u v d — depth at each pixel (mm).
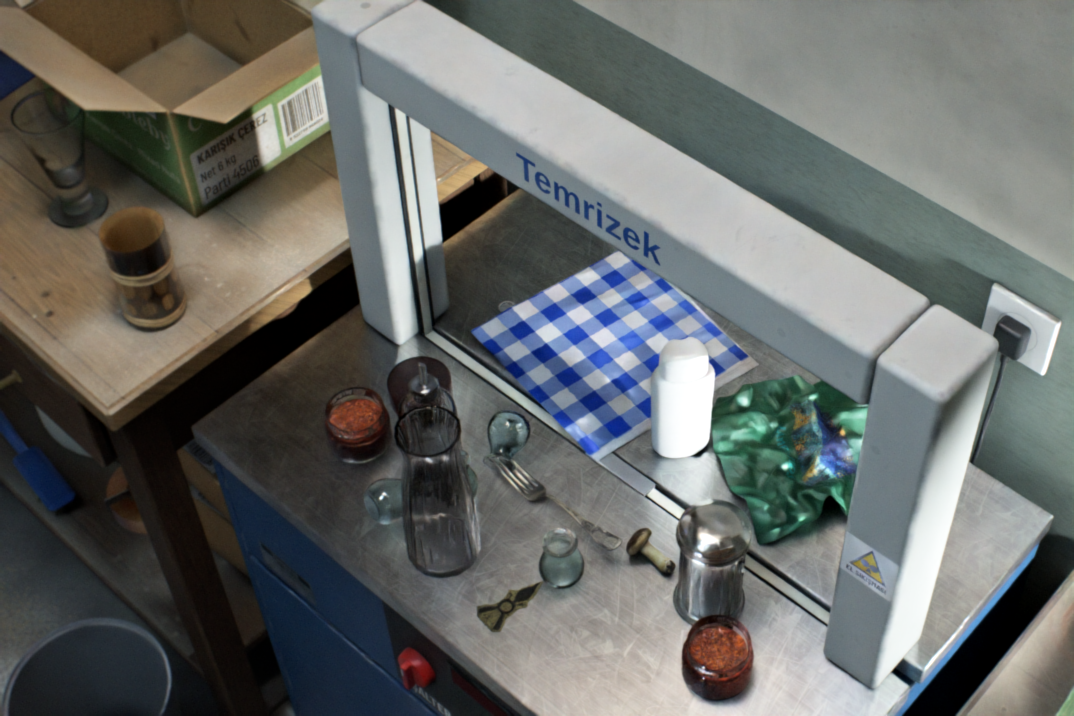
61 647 2205
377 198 1699
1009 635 2023
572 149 1428
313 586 1849
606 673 1595
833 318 1301
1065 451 1745
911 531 1385
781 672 1606
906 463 1328
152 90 2083
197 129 1850
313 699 2157
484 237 2013
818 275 1334
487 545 1693
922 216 1681
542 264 1985
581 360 1876
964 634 1716
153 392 1755
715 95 1794
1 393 2612
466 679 1647
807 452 1790
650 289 1962
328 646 1948
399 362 1863
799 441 1788
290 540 1805
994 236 1626
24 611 2509
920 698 1703
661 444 1767
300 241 1908
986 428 1814
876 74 1605
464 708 1718
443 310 1911
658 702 1575
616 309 1936
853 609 1523
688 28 1758
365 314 1885
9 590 2534
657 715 1566
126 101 1765
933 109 1580
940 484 1372
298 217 1936
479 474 1757
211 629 2120
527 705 1566
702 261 1357
